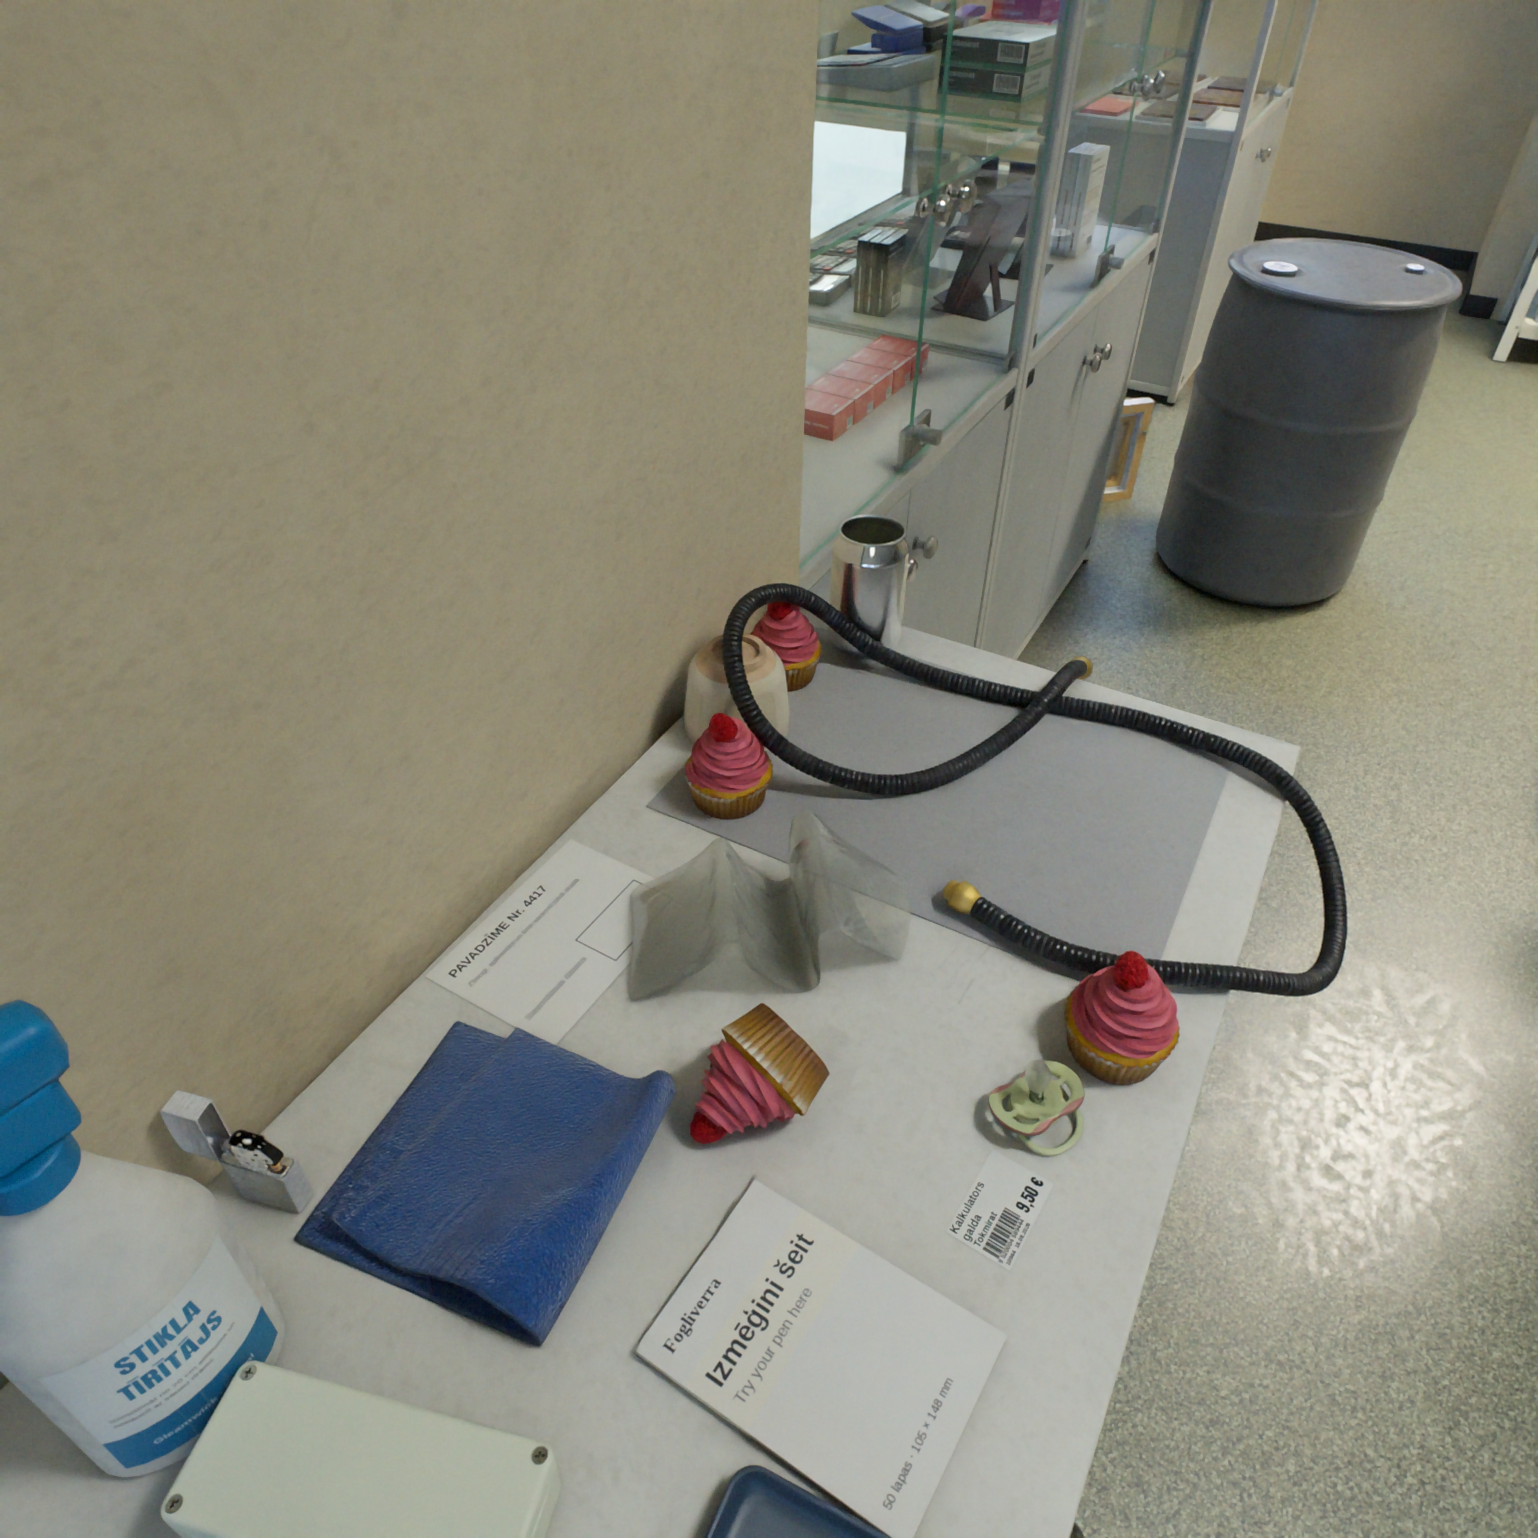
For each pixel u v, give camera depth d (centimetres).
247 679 53.8
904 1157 62.4
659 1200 60.3
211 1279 46.9
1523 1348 139.7
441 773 69.4
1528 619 270.2
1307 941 190.5
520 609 71.1
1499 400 375.1
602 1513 49.1
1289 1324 141.5
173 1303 45.1
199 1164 61.6
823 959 73.2
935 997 71.0
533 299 62.9
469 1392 52.8
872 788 84.0
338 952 66.2
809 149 84.5
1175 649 258.0
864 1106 64.9
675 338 76.8
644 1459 50.7
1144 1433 131.6
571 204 63.2
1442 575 285.7
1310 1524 124.8
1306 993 73.7
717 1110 60.8
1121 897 77.7
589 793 86.5
